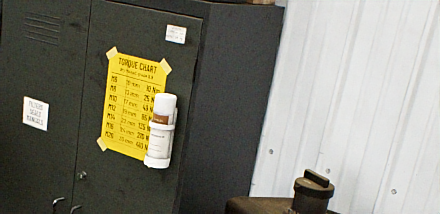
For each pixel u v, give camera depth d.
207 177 2.162
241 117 2.202
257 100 2.248
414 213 2.102
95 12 2.141
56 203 2.459
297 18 2.215
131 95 2.116
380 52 2.065
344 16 2.113
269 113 2.337
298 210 1.969
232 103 2.127
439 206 2.049
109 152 2.232
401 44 2.020
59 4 2.236
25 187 2.555
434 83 1.983
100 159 2.266
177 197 2.083
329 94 2.199
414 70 1.993
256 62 2.157
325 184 1.921
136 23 2.044
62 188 2.420
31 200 2.548
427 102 2.007
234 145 2.230
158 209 2.146
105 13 2.115
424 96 2.009
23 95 2.450
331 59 2.170
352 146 2.186
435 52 1.963
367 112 2.131
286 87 2.293
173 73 1.995
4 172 2.618
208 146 2.102
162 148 1.999
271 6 2.113
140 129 2.122
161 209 2.138
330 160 2.246
